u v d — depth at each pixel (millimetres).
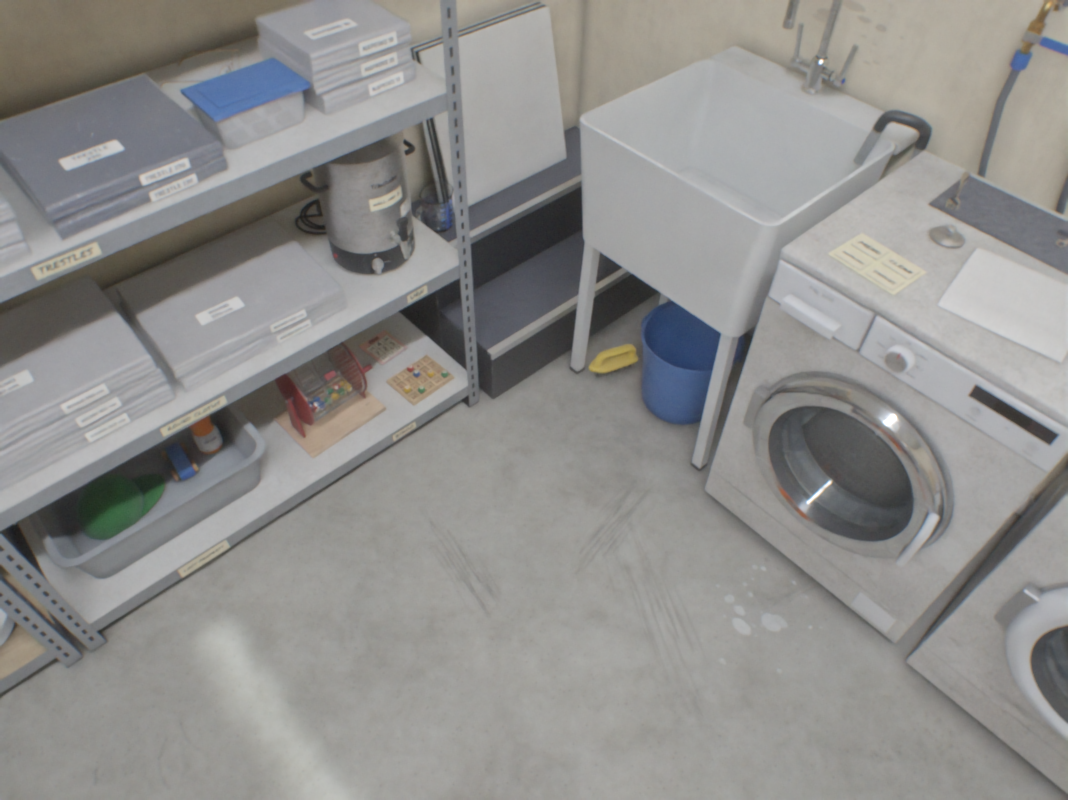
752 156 2023
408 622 1875
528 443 2238
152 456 2061
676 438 2257
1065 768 1584
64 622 1692
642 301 2631
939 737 1709
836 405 1521
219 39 1682
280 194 2023
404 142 1799
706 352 2338
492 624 1874
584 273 2113
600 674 1797
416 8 1973
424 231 1991
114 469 2017
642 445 2239
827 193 1592
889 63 1756
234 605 1896
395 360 2309
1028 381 1263
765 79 1908
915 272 1438
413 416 2169
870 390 1509
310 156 1435
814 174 1911
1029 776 1655
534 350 2338
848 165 1831
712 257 1676
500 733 1707
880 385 1473
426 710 1737
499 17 2143
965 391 1333
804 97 1852
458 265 1907
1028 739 1625
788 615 1899
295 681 1775
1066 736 1471
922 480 1455
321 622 1871
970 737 1709
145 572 1840
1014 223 1543
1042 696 1477
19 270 1192
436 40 2046
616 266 2453
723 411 2327
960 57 1634
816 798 1625
